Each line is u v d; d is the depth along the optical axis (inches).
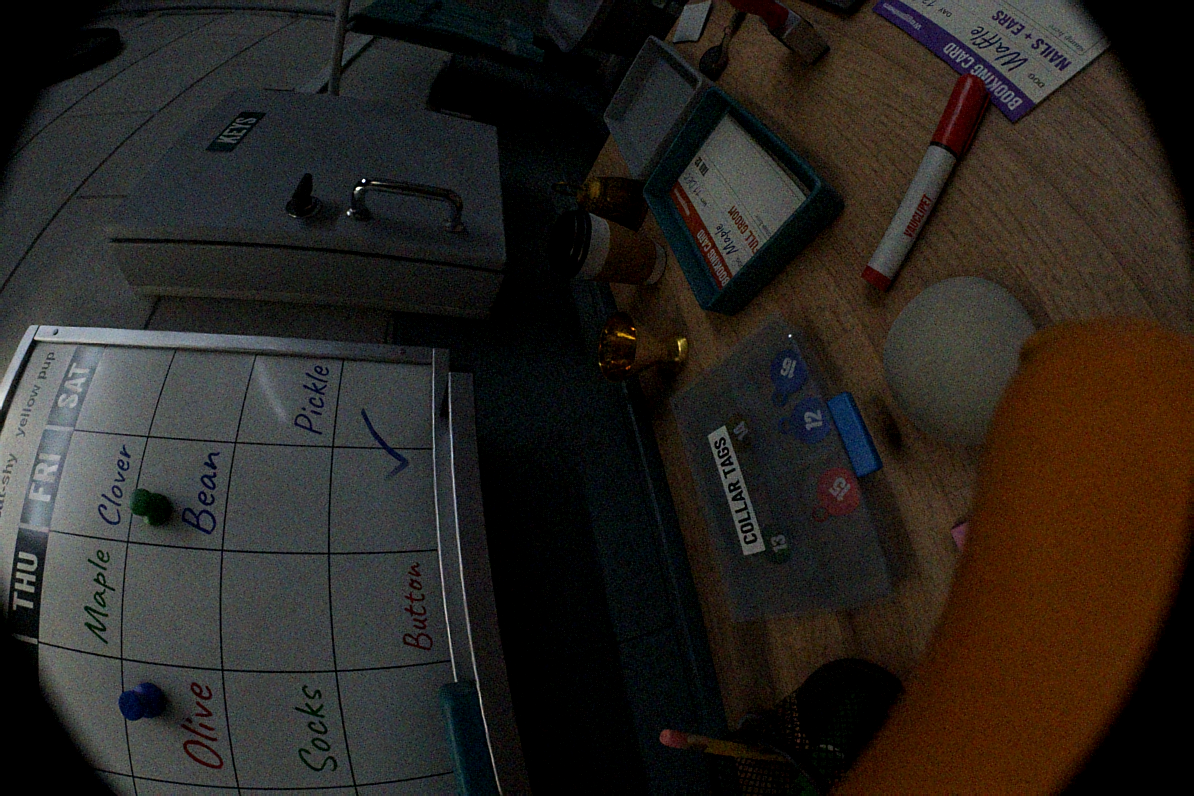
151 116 10.56
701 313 12.56
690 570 12.46
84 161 7.60
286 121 10.69
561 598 10.17
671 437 13.66
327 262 9.85
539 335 14.92
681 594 11.82
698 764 8.65
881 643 6.17
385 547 8.34
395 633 7.39
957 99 4.42
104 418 5.67
